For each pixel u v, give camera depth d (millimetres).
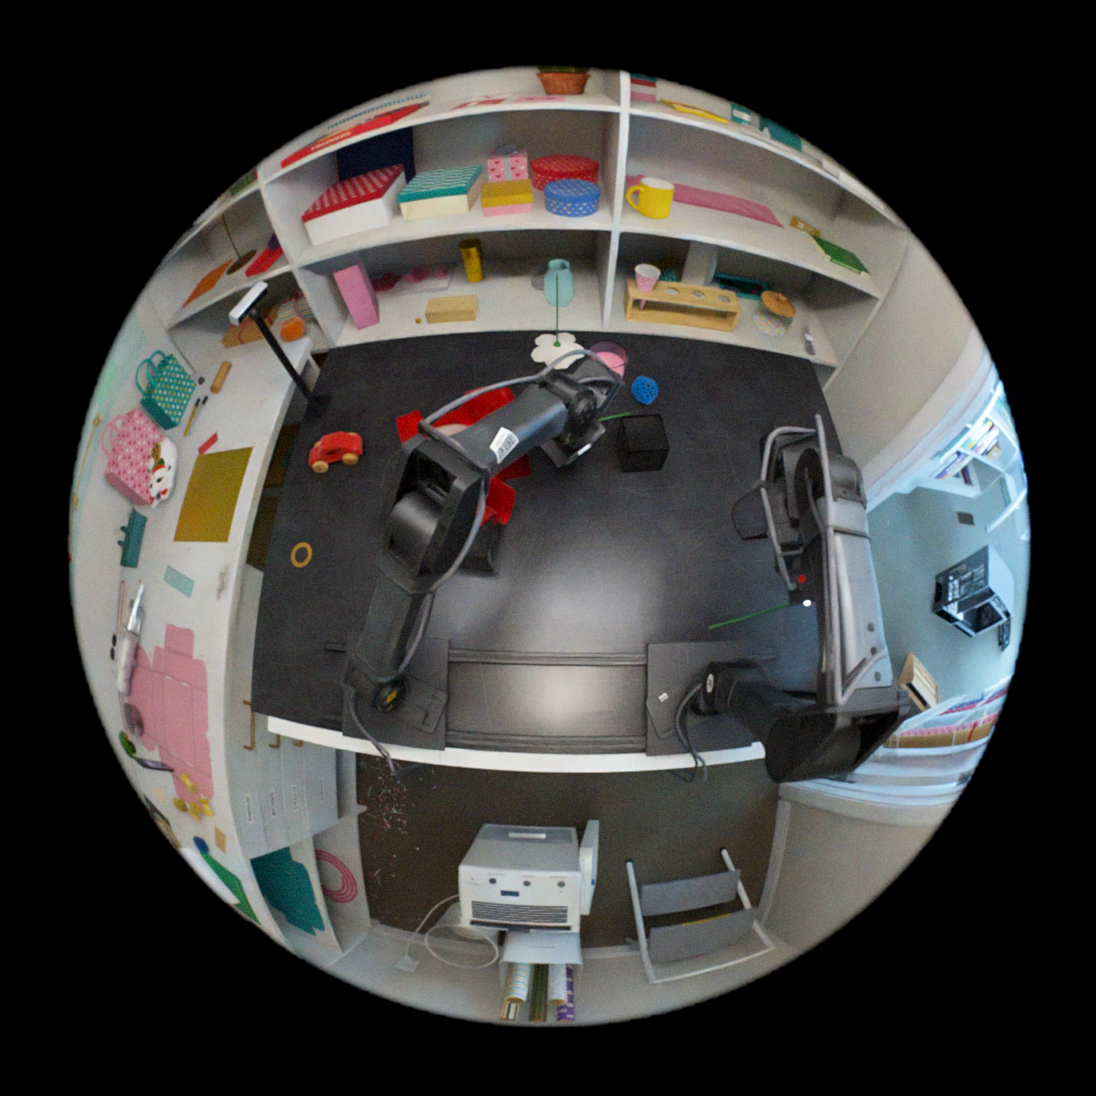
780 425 877
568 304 1134
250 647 845
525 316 1122
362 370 945
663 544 790
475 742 665
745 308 1149
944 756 731
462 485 399
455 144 772
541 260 1219
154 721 656
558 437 623
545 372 533
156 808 542
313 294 924
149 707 667
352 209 730
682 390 905
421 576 461
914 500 1805
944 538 1728
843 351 1047
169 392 854
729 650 699
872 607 286
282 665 722
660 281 1049
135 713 629
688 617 746
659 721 656
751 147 660
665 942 845
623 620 747
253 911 483
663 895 1083
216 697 697
